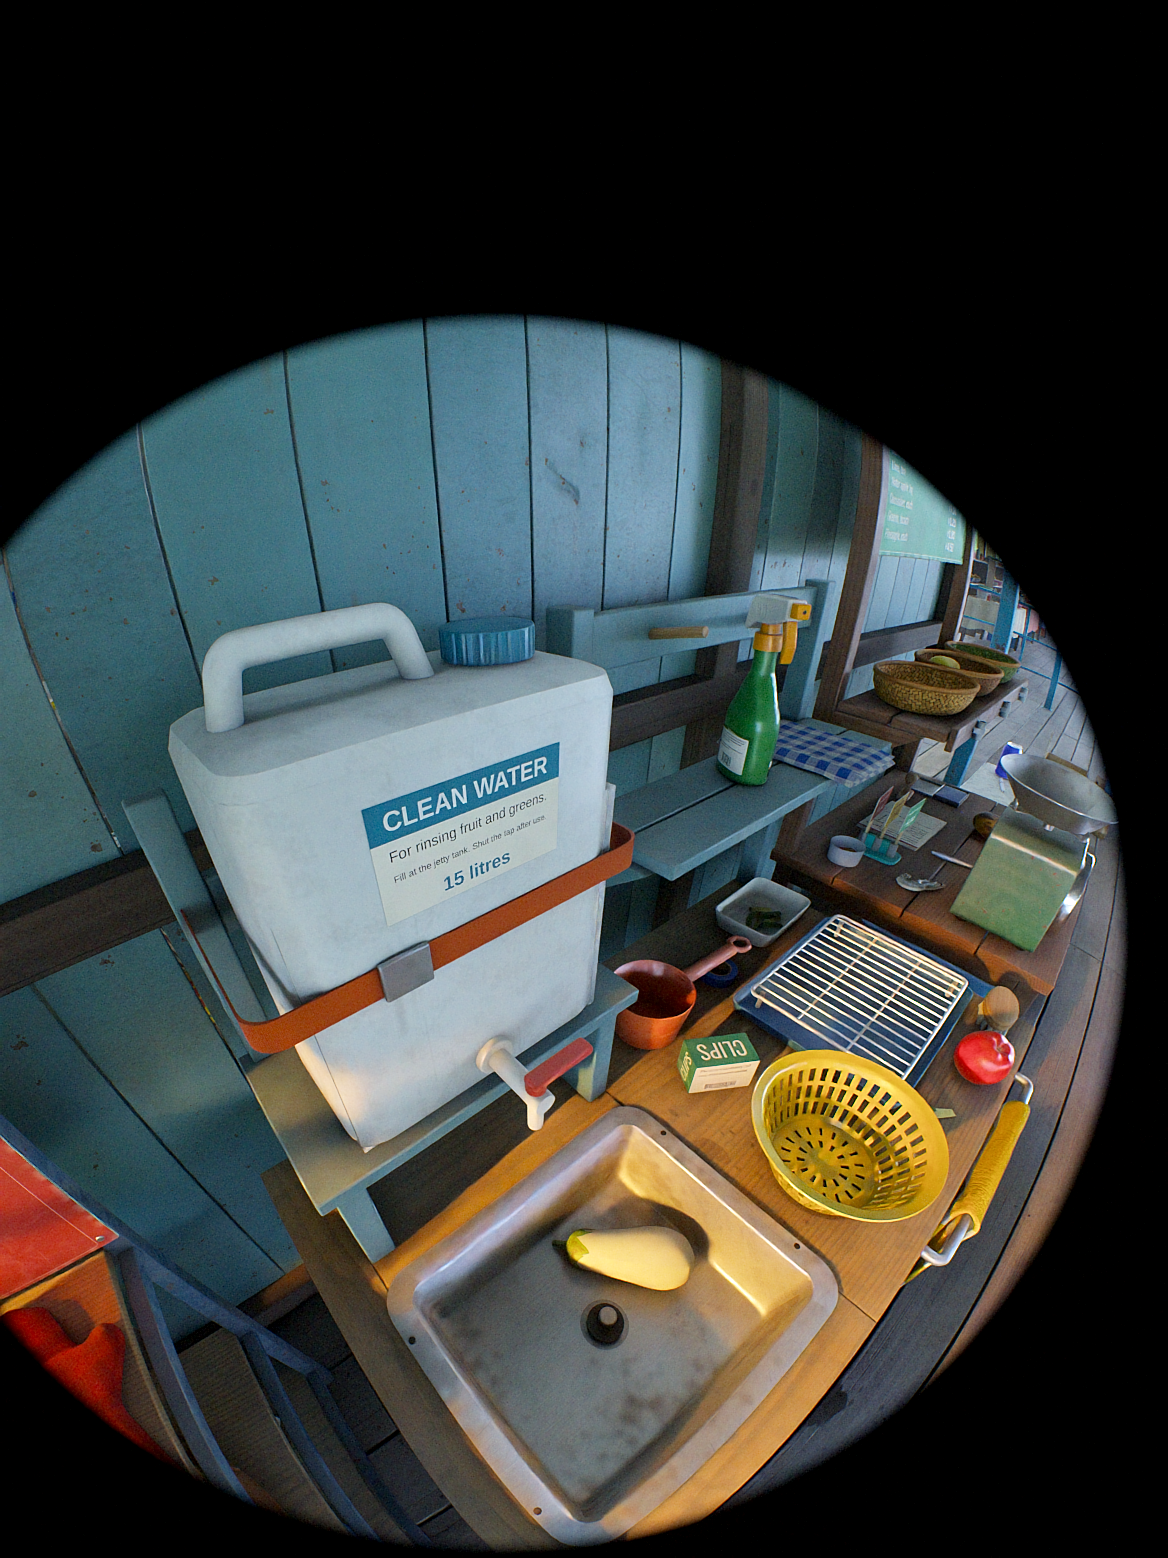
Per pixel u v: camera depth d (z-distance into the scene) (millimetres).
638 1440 526
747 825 603
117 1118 658
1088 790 807
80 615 399
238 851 285
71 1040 573
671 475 686
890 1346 1028
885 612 1303
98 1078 616
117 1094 643
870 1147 651
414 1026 423
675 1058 793
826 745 771
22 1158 399
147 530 397
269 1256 1032
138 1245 537
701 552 797
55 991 537
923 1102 604
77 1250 477
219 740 288
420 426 478
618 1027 810
